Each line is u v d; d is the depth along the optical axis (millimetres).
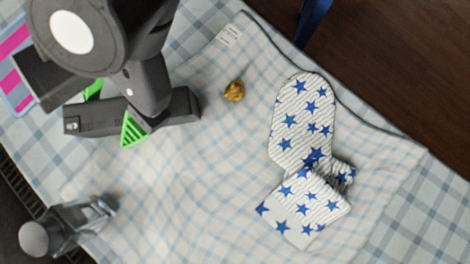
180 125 334
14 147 257
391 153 383
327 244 310
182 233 277
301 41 803
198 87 360
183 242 273
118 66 126
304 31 744
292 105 377
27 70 145
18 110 276
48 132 280
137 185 288
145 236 263
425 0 1671
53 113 292
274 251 293
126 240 254
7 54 298
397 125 1295
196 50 383
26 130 271
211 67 376
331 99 393
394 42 1491
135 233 261
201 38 392
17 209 316
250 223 303
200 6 412
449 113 1385
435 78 1456
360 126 390
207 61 378
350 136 381
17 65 143
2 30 310
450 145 1308
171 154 315
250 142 347
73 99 308
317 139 359
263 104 373
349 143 376
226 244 284
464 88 1472
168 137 323
